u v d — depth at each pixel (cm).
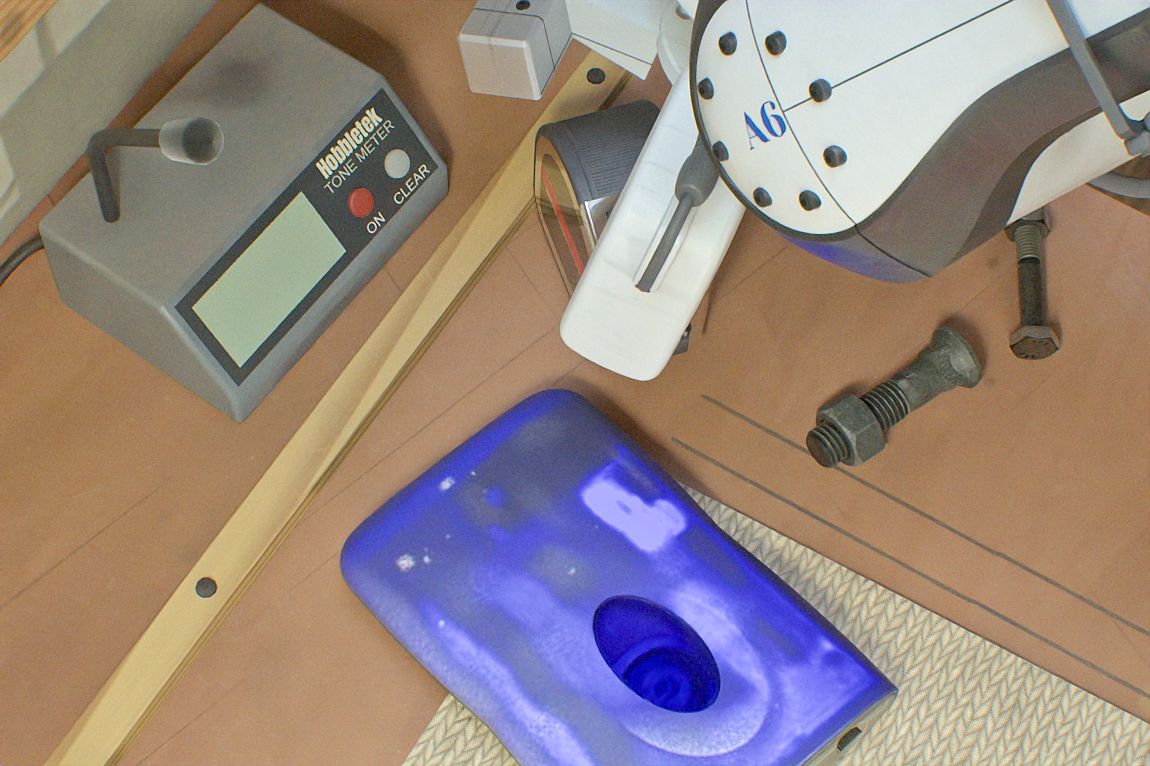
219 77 84.1
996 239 88.3
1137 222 88.9
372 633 79.4
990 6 48.0
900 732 77.6
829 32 50.9
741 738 73.0
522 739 73.9
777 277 87.2
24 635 78.9
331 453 81.5
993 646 79.3
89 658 78.6
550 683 74.4
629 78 91.2
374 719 77.8
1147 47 45.7
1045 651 79.7
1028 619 80.3
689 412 84.1
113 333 83.9
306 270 82.7
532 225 88.0
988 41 48.4
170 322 79.4
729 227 67.6
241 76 84.1
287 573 80.4
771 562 80.7
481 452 79.2
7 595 79.7
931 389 82.8
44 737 77.0
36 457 82.4
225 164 82.1
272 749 77.1
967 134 49.7
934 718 77.9
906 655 79.0
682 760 72.7
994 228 53.5
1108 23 46.2
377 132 84.3
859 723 75.6
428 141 86.0
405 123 85.1
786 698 73.9
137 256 80.0
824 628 76.1
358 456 82.8
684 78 70.3
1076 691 78.5
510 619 75.6
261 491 80.7
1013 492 82.8
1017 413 84.5
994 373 85.3
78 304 83.9
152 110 83.2
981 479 83.0
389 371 83.3
